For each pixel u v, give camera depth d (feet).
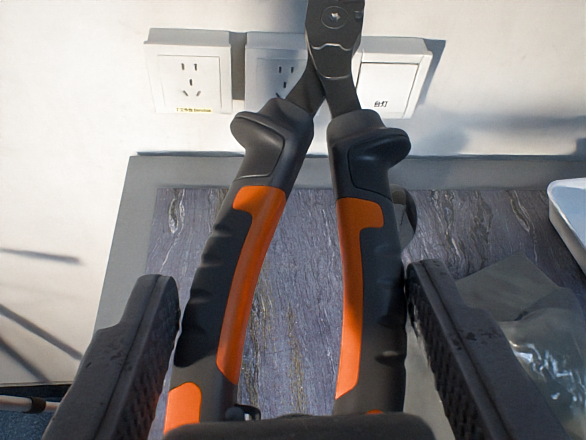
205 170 2.007
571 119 2.092
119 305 1.596
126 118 1.932
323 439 0.173
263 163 0.518
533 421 0.307
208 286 0.471
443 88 1.917
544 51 1.814
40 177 2.158
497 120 2.068
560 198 1.946
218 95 1.730
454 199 2.006
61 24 1.610
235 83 1.835
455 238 1.876
